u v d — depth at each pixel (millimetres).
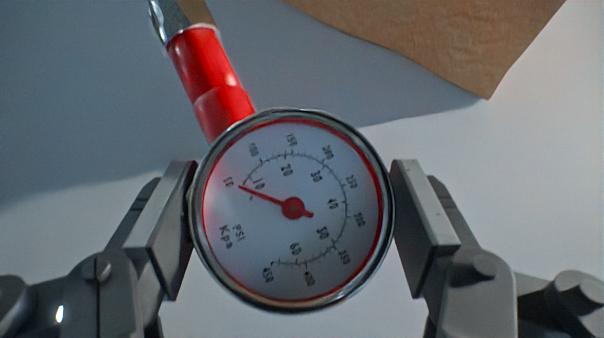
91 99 222
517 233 197
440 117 224
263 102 224
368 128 219
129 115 218
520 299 64
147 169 205
